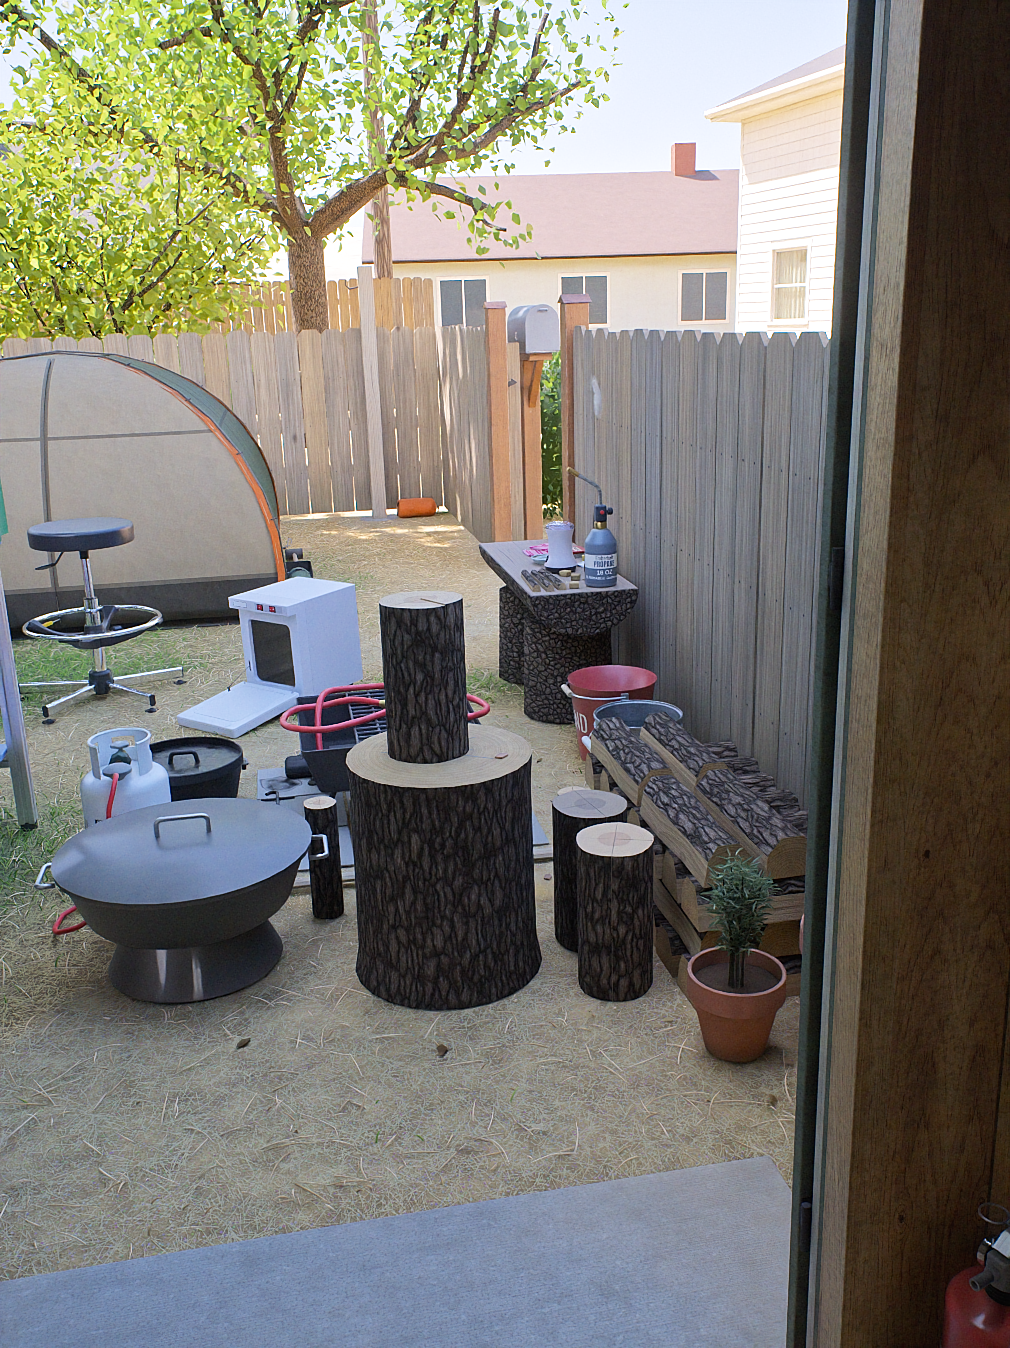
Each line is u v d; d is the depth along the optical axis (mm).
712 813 2478
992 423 1108
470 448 6926
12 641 5097
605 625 3695
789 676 2777
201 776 3095
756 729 3003
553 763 3544
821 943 1307
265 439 7869
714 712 3287
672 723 2861
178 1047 2204
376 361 7678
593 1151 1897
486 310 5956
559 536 3879
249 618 4100
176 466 5149
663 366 3471
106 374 5357
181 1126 1990
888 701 1113
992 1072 1319
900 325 1017
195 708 3998
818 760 1245
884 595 1083
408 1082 2081
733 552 3053
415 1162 1884
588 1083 2063
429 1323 1582
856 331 1126
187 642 4993
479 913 2261
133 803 2836
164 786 2902
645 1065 2107
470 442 6908
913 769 1194
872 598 1103
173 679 4461
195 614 5219
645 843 2265
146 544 5104
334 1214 1786
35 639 5139
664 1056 2131
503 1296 1621
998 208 1053
